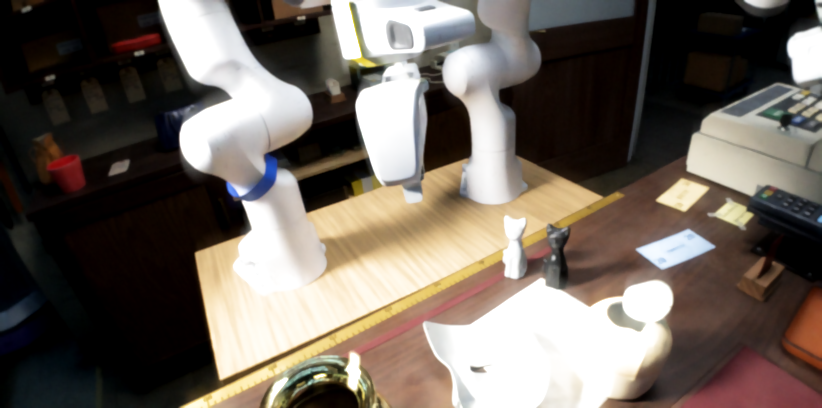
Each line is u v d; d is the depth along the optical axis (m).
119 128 1.593
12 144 1.394
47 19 1.305
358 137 2.017
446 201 1.155
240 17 1.669
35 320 1.905
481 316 0.684
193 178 1.462
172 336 1.657
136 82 1.526
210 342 1.756
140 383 1.668
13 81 1.204
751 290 0.655
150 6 1.422
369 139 0.350
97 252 1.379
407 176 0.361
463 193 1.164
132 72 1.505
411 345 0.646
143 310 1.549
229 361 0.747
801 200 0.702
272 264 0.870
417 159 0.356
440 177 1.278
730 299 0.660
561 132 2.628
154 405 1.649
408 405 0.561
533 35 2.216
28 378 1.776
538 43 2.252
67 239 1.308
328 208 1.178
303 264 0.896
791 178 0.807
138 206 1.401
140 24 1.426
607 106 2.703
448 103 1.924
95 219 1.331
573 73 2.463
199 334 1.721
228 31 0.708
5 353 1.830
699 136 0.953
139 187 1.373
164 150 1.531
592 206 0.927
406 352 0.636
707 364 0.564
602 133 2.793
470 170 1.121
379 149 0.353
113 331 1.505
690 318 0.638
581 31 2.337
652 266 0.747
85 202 1.305
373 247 1.004
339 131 2.107
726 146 0.906
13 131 1.380
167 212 1.464
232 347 0.775
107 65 1.469
